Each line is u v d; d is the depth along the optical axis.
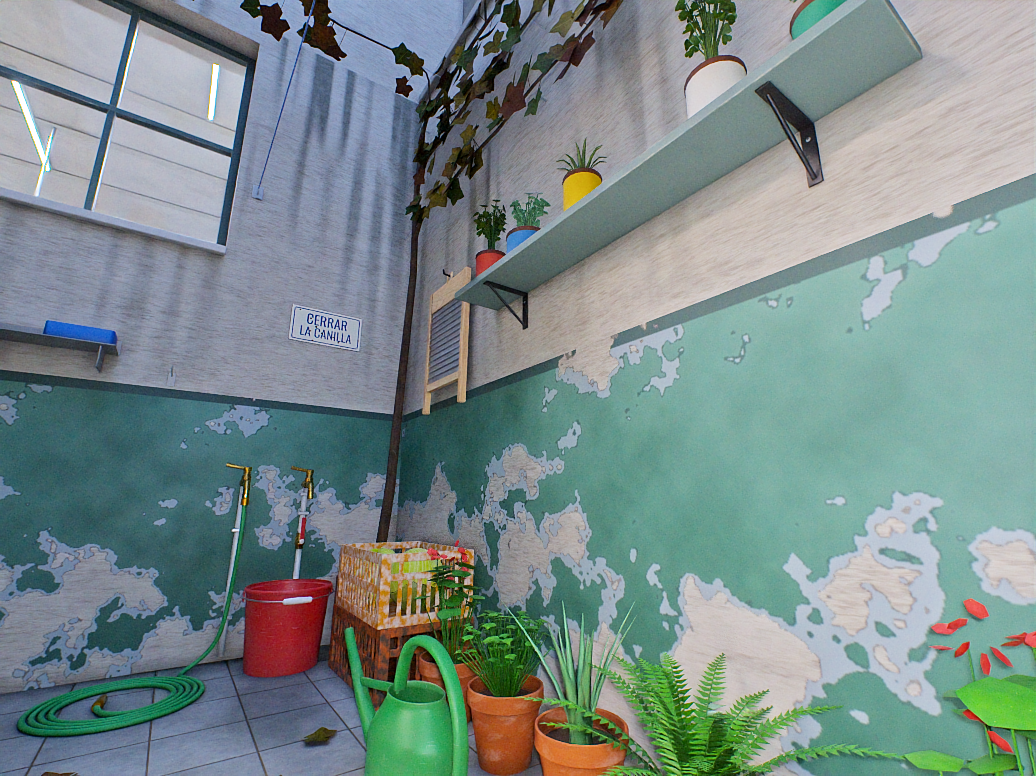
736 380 0.908
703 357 0.974
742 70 0.889
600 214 1.125
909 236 0.714
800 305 0.830
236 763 1.029
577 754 0.796
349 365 2.173
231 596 1.681
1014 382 0.601
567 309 1.362
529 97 1.608
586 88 1.437
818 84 0.777
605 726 0.930
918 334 0.688
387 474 2.030
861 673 0.687
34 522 1.505
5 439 1.503
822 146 0.838
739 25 1.017
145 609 1.616
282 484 1.925
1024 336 0.599
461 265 1.982
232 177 2.140
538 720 0.896
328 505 2.009
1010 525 0.586
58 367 1.607
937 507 0.644
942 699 0.614
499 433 1.562
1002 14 0.662
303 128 2.262
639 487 1.061
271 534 1.870
